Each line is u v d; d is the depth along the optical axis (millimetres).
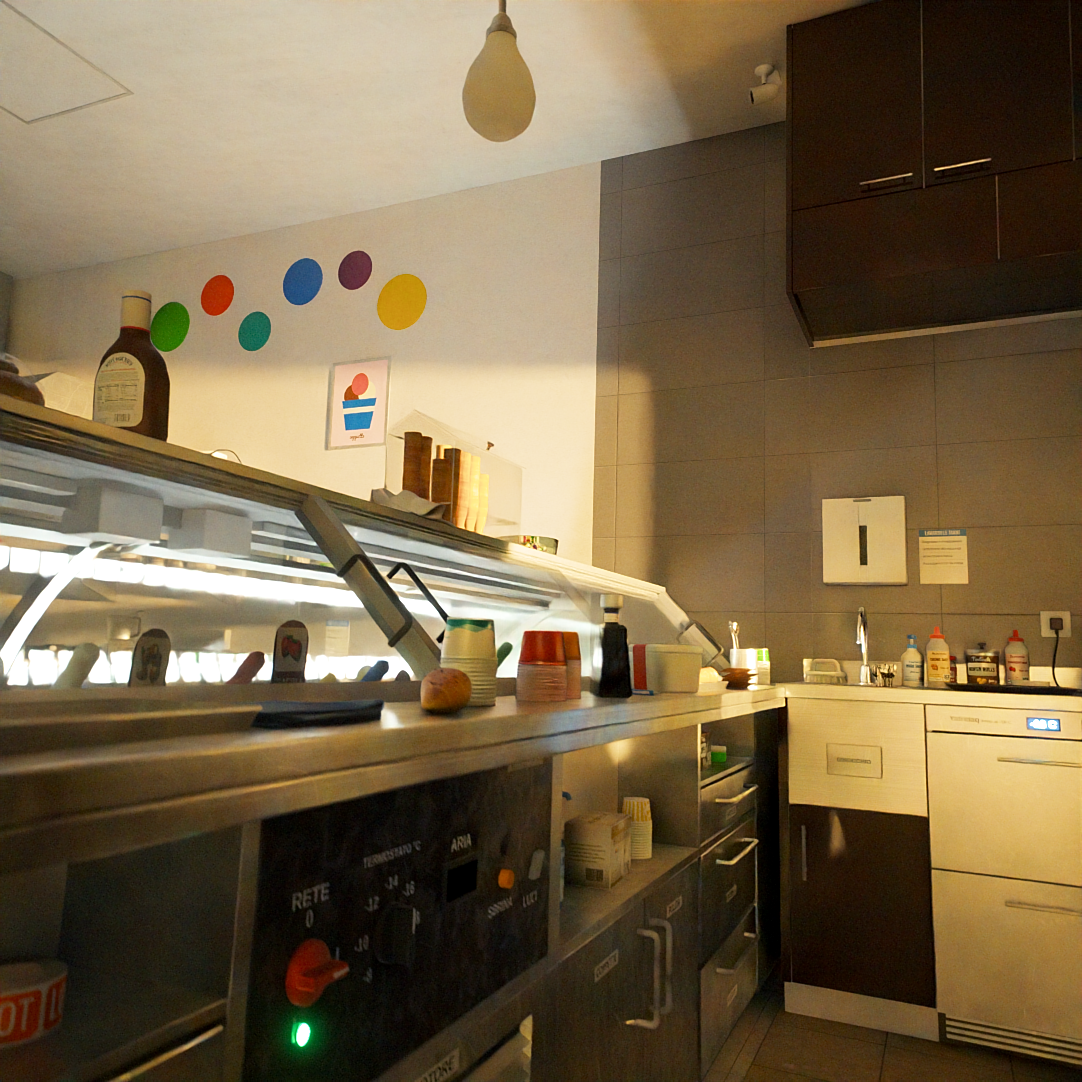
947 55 2846
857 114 2935
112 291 5099
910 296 3002
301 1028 784
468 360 4072
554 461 3824
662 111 3576
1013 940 2402
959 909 2461
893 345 3323
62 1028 655
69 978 751
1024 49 2756
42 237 4872
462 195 4209
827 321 3234
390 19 3115
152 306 4953
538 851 1218
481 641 1183
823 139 2969
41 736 557
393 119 3684
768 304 3537
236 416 4596
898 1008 2563
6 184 4332
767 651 3019
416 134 3782
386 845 911
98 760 524
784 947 2647
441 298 4179
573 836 1672
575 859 1665
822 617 3292
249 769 632
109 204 4480
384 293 4311
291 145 3898
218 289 4760
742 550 3444
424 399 4140
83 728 583
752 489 3461
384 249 4354
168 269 4941
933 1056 2419
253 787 637
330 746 715
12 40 3307
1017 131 2730
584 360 3832
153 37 3257
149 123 3781
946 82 2835
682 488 3576
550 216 3999
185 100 3614
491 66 2024
